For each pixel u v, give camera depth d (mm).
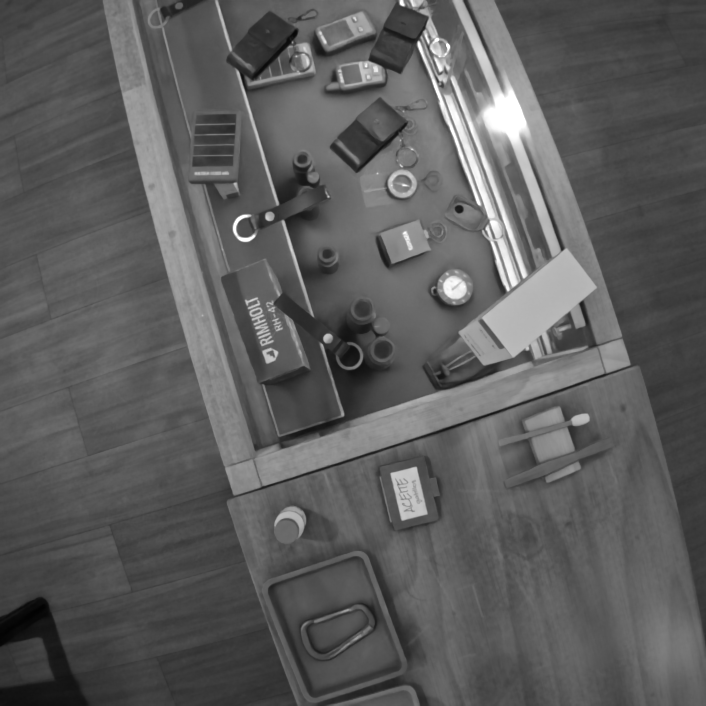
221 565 1834
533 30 1907
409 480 918
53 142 1881
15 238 1868
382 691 899
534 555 930
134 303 1863
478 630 925
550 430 914
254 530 929
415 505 917
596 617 927
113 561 1832
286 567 927
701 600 1839
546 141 956
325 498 931
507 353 773
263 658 1824
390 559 928
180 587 1831
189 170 933
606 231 1882
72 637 1821
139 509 1839
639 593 928
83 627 1822
